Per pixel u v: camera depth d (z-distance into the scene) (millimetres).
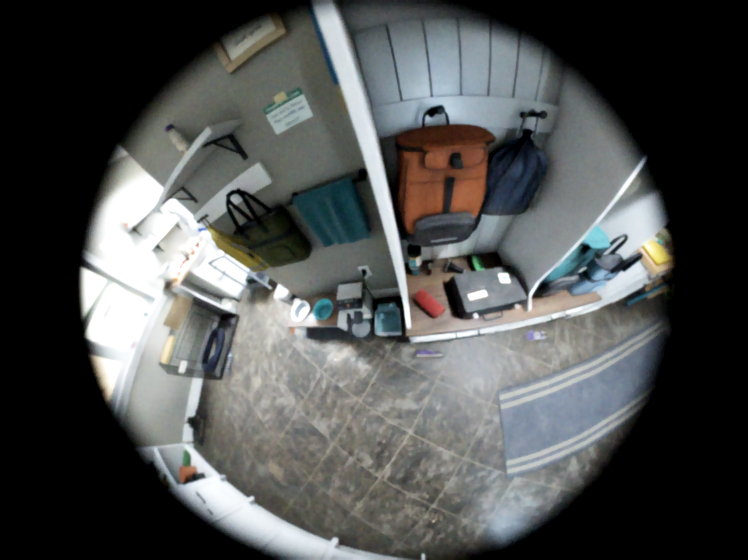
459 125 258
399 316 1110
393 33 123
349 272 1021
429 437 720
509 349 870
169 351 804
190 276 1250
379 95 257
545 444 455
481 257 810
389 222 288
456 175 311
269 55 133
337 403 957
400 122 309
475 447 609
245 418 961
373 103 275
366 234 636
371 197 560
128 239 612
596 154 141
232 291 1699
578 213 257
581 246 316
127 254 615
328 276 1060
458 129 250
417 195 375
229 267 1679
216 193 442
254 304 1729
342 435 822
